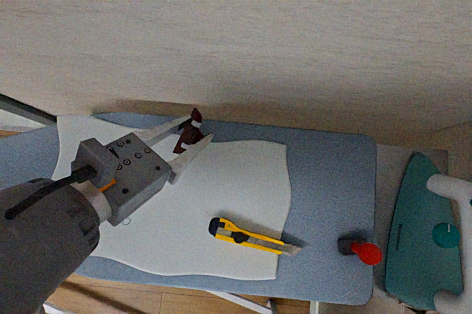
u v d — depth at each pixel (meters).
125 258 0.447
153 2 0.249
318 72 0.354
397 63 0.314
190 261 0.447
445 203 0.402
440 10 0.225
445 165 0.486
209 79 0.410
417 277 0.394
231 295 1.145
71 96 0.564
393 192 0.479
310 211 0.460
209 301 1.268
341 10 0.236
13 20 0.301
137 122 0.480
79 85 0.492
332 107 0.480
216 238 0.452
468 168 0.475
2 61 0.417
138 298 1.268
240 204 0.460
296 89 0.416
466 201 0.348
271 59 0.332
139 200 0.303
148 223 0.454
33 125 1.380
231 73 0.382
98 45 0.339
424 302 0.384
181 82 0.432
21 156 0.471
